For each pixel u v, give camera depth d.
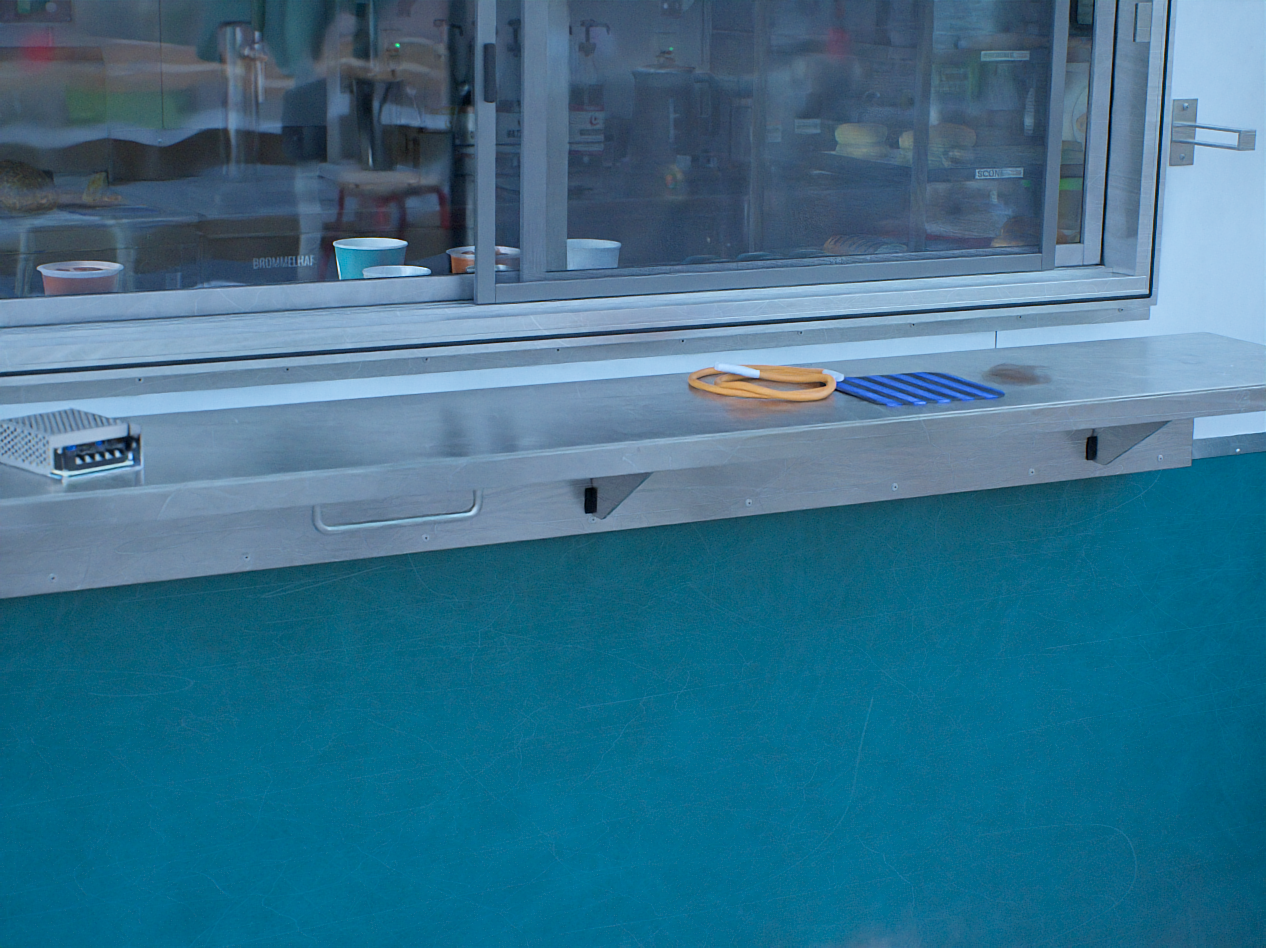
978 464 2.677
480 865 2.589
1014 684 2.885
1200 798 3.069
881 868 2.849
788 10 4.894
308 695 2.451
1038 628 2.884
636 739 2.648
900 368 2.508
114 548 2.227
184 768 2.404
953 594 2.813
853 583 2.742
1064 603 2.895
